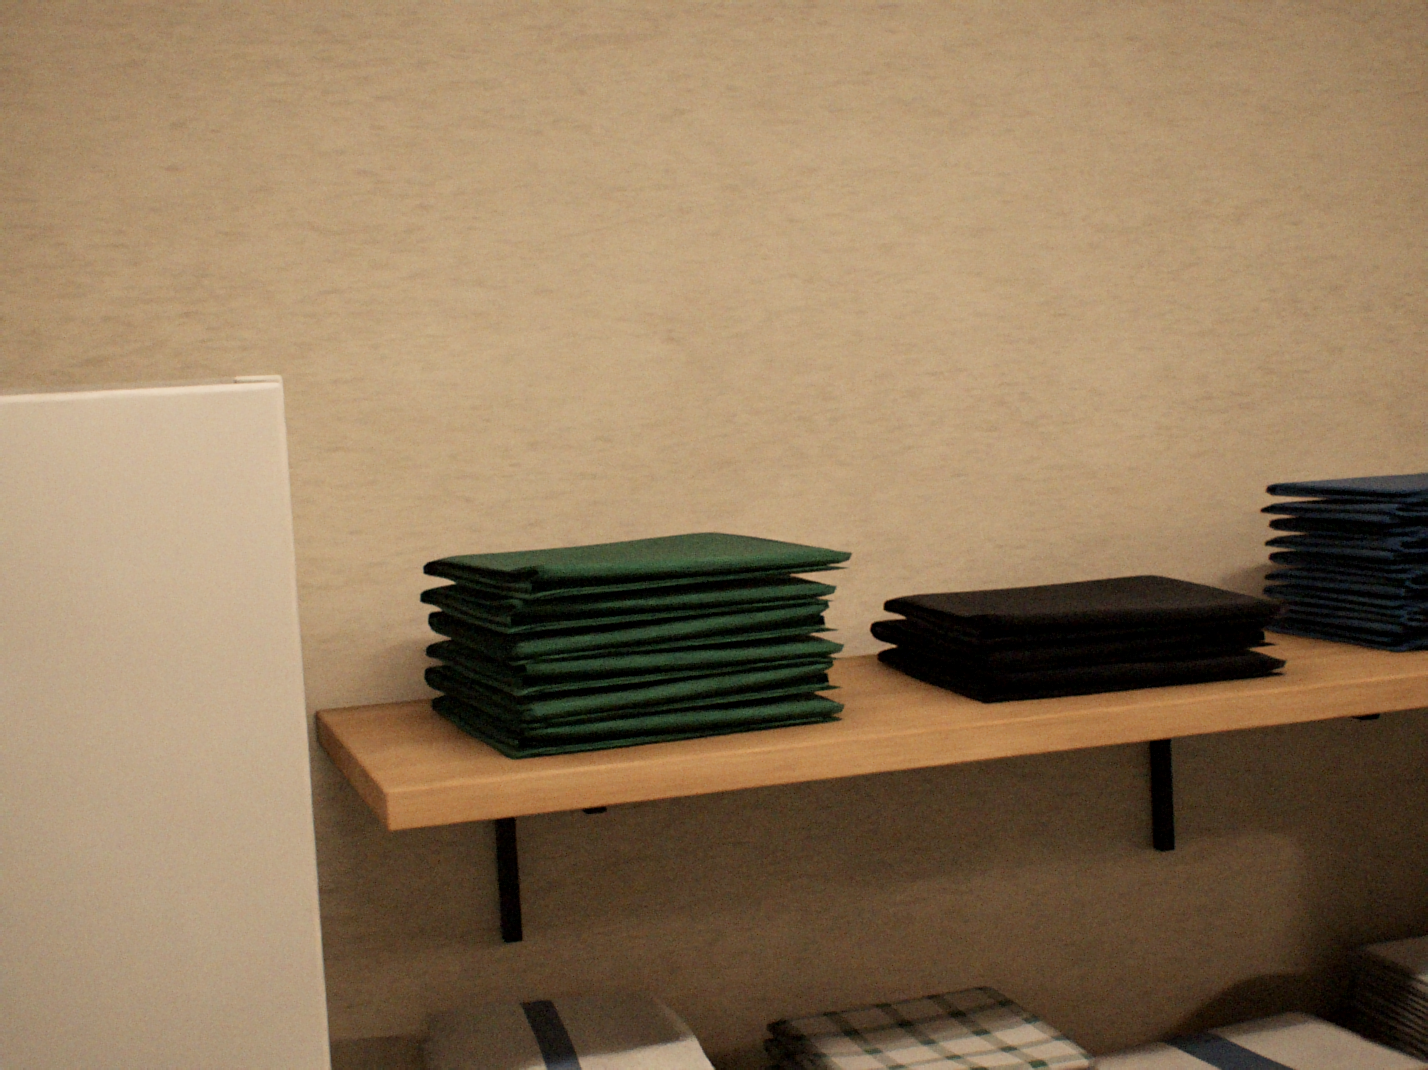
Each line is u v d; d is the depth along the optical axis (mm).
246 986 736
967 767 1430
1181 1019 1495
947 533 1416
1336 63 1494
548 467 1325
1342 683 1168
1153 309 1457
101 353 1234
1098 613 1169
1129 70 1441
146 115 1235
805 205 1371
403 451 1295
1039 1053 1215
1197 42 1457
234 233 1255
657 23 1332
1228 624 1188
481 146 1300
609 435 1336
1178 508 1472
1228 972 1506
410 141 1286
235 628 728
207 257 1251
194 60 1242
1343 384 1510
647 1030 1217
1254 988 1513
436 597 1210
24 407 702
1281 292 1490
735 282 1358
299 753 738
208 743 727
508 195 1307
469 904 1323
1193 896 1493
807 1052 1249
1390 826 1544
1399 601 1277
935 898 1428
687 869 1369
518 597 1063
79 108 1223
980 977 1442
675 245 1344
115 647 716
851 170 1380
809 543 1384
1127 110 1443
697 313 1351
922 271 1400
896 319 1396
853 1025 1291
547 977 1342
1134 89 1443
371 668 1295
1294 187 1488
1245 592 1493
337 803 1293
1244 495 1489
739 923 1383
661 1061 1158
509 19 1301
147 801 722
